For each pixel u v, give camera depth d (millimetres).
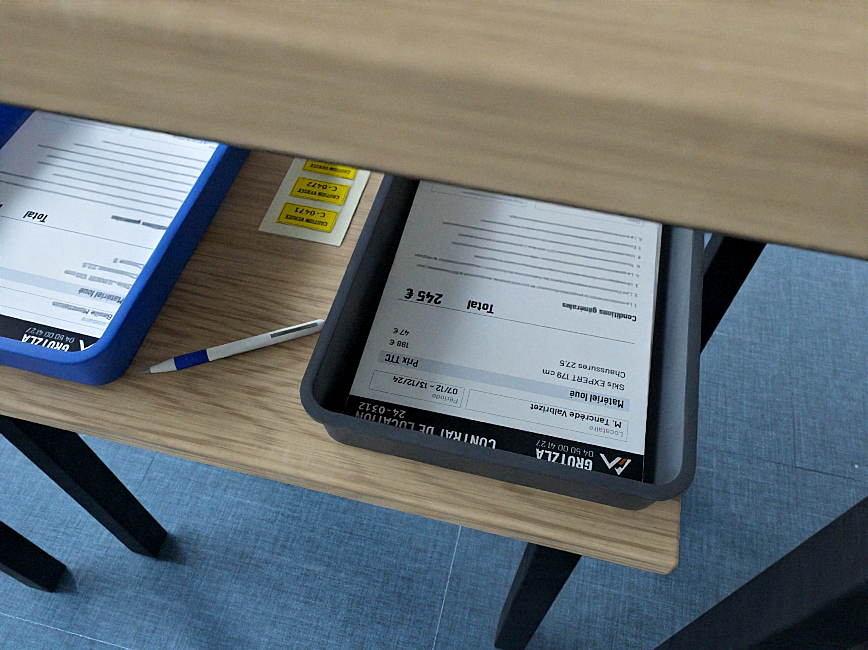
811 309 1317
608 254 589
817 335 1285
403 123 111
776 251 1396
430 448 443
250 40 106
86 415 512
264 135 121
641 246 594
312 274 587
